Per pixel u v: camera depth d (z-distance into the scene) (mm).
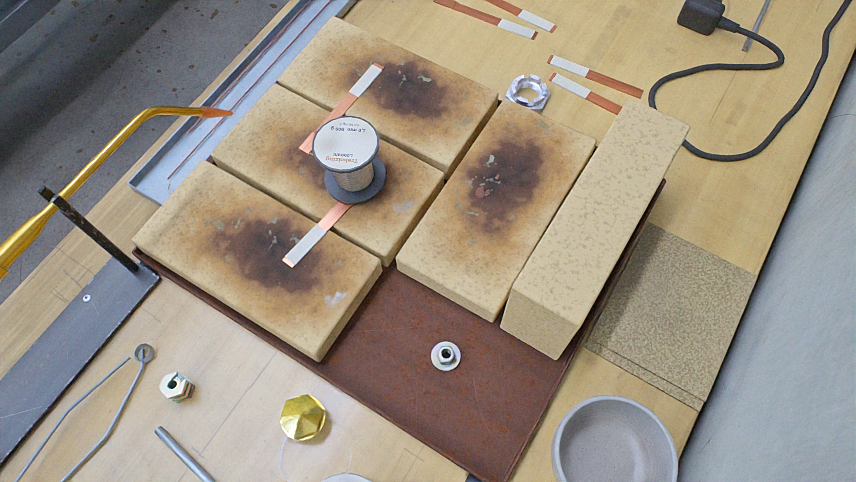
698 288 628
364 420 584
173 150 712
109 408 592
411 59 720
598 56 764
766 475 420
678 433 575
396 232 626
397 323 620
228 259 616
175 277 645
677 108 729
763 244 654
